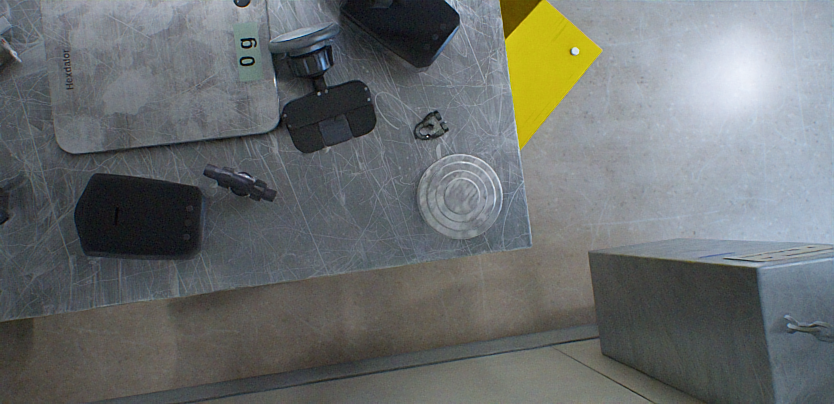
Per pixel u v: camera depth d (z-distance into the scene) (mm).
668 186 1780
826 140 1838
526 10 1101
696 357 1041
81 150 737
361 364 1610
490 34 813
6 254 740
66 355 1590
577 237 1746
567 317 1734
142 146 745
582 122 1760
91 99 740
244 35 761
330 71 789
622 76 1777
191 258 735
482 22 813
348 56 793
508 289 1719
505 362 1468
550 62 1743
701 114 1799
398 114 797
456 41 808
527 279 1726
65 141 735
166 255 729
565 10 1767
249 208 772
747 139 1811
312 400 1359
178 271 761
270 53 764
